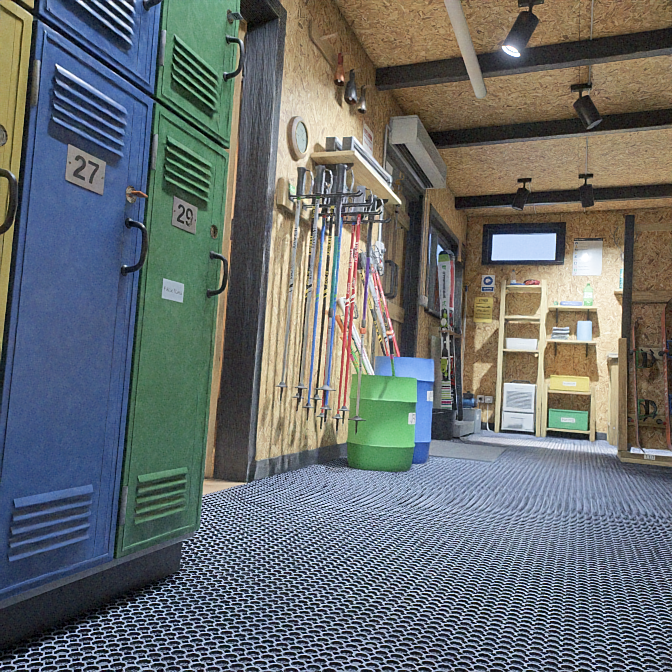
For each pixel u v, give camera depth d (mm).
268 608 1315
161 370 1345
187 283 1422
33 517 1046
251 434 2820
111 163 1184
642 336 5370
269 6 2850
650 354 5151
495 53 4024
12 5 977
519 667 1115
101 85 1155
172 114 1351
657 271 5376
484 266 7710
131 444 1264
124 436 1256
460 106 4809
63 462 1101
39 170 1031
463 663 1121
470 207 6995
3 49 964
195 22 1419
